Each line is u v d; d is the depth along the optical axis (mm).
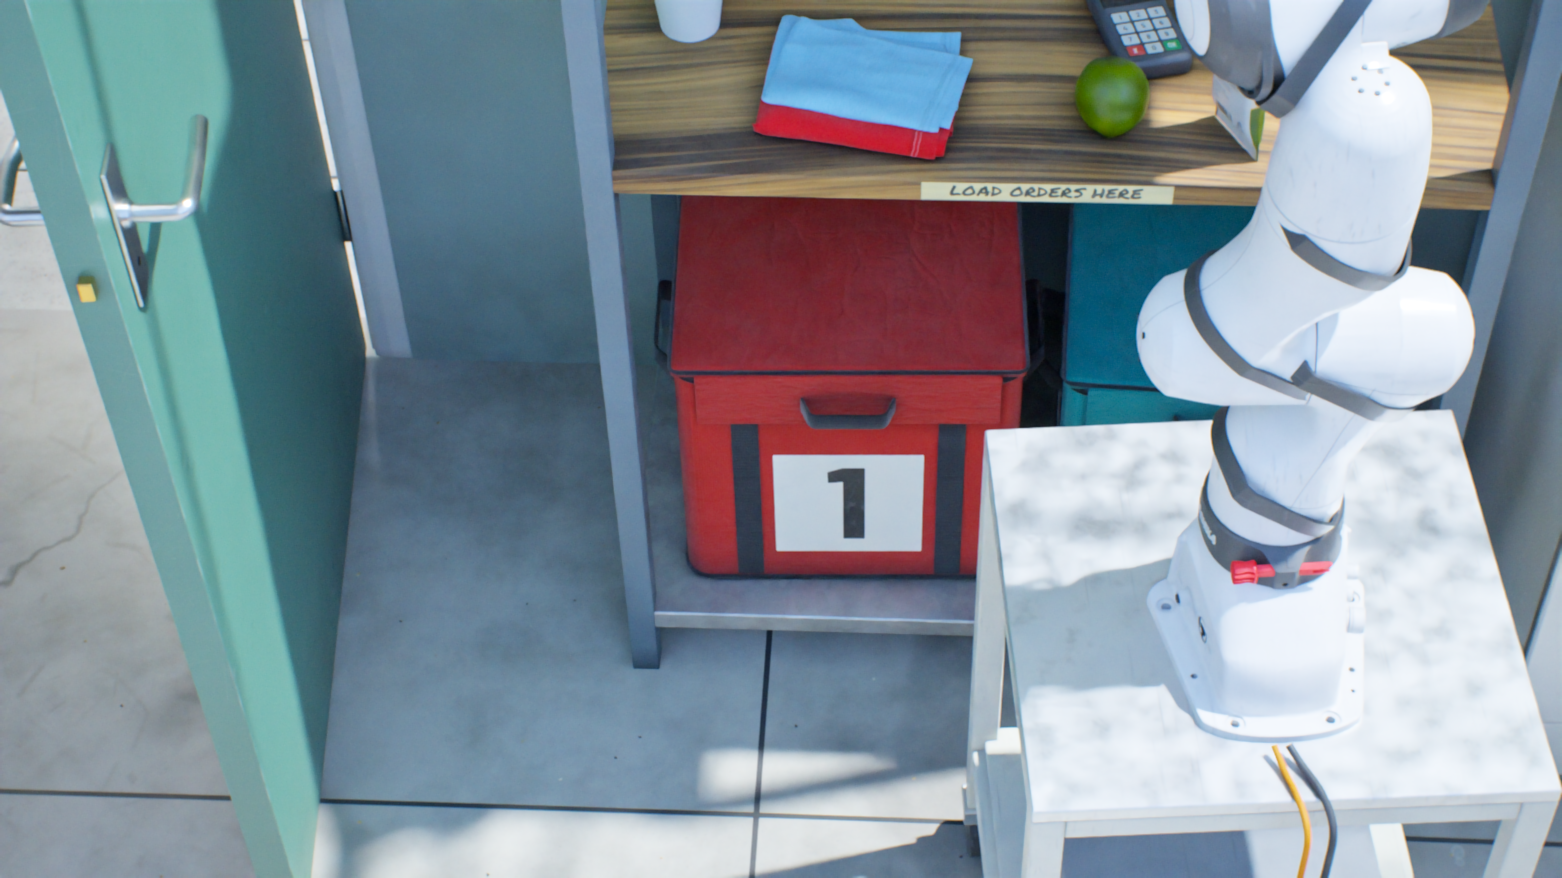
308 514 2955
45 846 2939
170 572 2394
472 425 3351
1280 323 1919
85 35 2059
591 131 2445
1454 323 1971
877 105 2496
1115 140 2497
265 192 2777
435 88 3076
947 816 2933
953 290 2830
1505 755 2153
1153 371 2005
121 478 3306
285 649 2787
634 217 3216
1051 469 2374
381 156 3164
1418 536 2311
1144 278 2892
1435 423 2400
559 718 3038
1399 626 2244
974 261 2860
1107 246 2927
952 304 2816
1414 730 2172
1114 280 2891
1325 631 2147
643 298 3323
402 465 3308
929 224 2901
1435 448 2379
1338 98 1762
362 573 3191
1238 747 2164
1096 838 2533
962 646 3093
